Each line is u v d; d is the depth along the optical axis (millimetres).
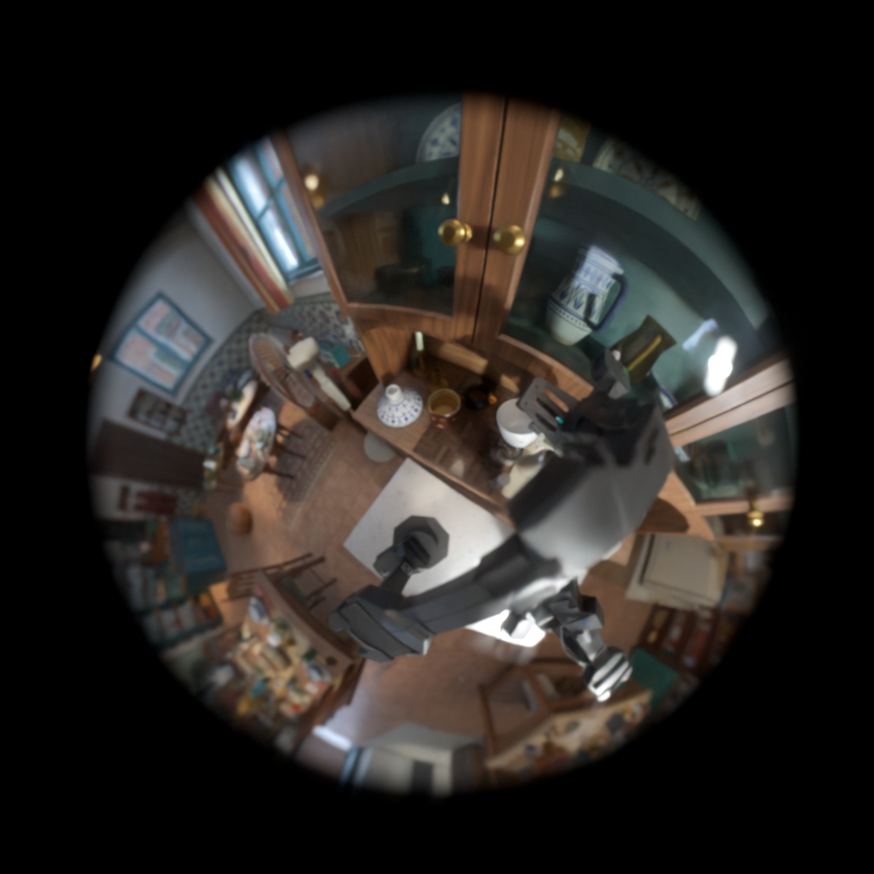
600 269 82
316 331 1031
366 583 1065
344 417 1153
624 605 685
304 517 1246
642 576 302
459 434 590
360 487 1375
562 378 197
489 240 88
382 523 536
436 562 482
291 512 1246
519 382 285
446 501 565
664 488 169
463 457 562
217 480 823
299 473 1396
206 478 822
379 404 607
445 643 829
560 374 194
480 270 124
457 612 77
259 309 1026
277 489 1320
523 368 230
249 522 1083
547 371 205
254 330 1265
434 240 234
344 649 370
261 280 317
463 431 594
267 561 992
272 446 936
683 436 81
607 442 69
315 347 449
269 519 1191
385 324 317
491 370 628
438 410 616
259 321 1254
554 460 77
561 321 196
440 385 648
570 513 52
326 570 1073
